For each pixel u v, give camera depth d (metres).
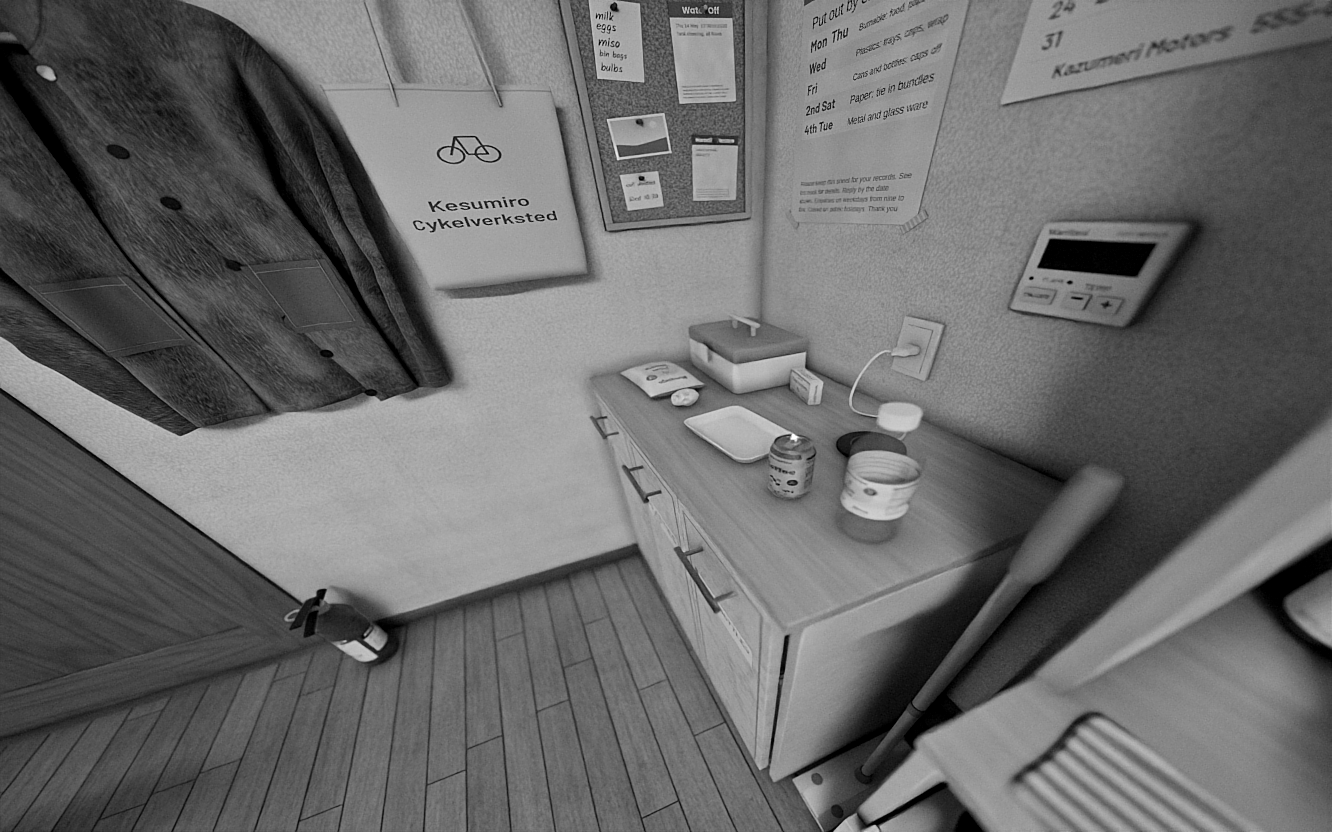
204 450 0.811
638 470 0.839
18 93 0.492
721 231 0.912
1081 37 0.400
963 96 0.507
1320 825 0.245
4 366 0.646
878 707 0.791
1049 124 0.447
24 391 0.671
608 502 1.284
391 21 0.579
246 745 1.005
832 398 0.816
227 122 0.533
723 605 0.600
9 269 0.542
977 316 0.588
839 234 0.753
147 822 0.885
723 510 0.546
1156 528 0.492
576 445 1.114
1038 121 0.454
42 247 0.556
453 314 0.823
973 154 0.520
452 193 0.662
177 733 1.038
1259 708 0.298
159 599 0.980
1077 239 0.446
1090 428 0.515
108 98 0.495
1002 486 0.554
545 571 1.357
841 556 0.466
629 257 0.876
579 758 0.939
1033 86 0.444
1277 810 0.251
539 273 0.776
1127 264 0.418
